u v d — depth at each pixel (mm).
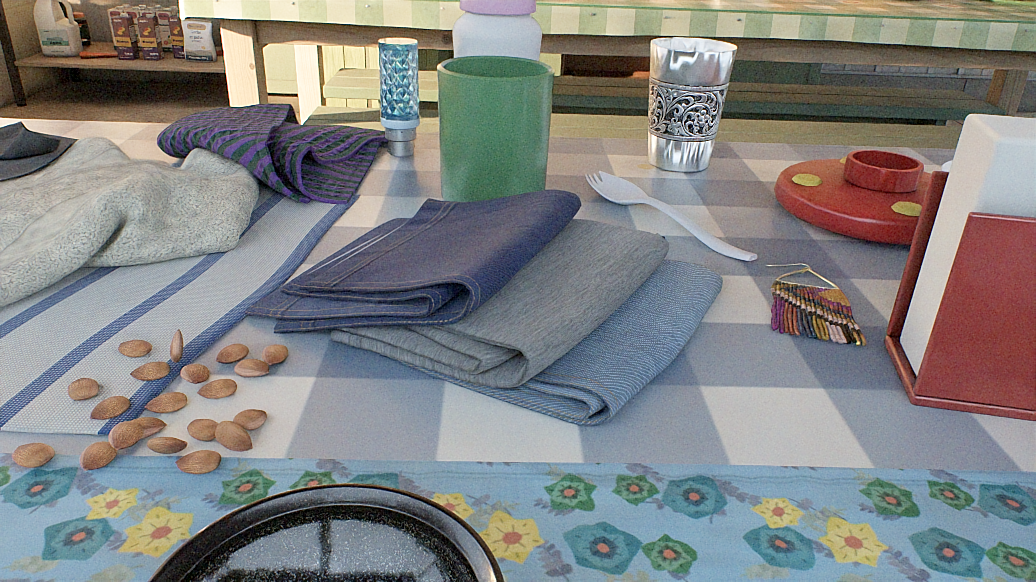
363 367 377
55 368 365
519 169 548
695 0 1820
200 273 458
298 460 313
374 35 1784
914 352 379
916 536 288
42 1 3576
